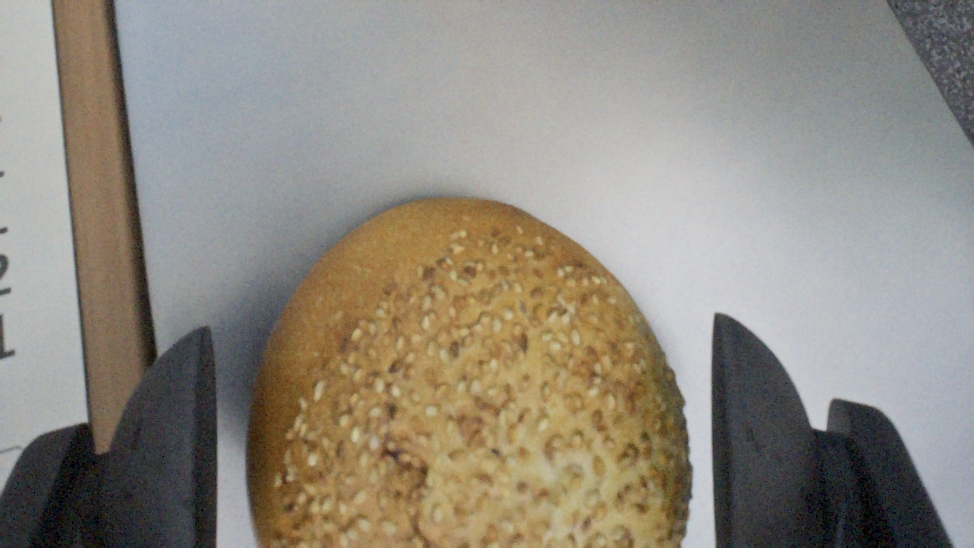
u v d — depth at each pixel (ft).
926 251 0.378
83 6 0.407
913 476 0.223
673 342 0.362
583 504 0.241
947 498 0.340
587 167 0.392
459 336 0.265
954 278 0.374
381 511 0.241
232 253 0.375
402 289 0.284
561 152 0.394
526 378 0.256
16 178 0.372
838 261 0.376
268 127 0.398
